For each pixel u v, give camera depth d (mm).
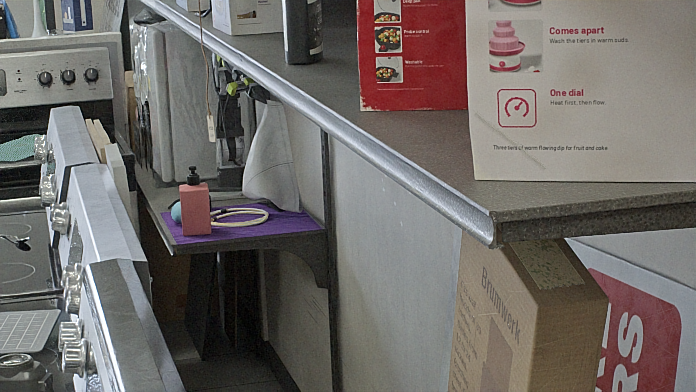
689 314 1749
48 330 2536
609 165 1271
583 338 1338
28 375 1334
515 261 1373
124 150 4222
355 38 2438
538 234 1208
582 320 1326
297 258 4273
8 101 4558
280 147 3829
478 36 1269
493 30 1264
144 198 4282
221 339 5263
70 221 2573
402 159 1429
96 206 2372
